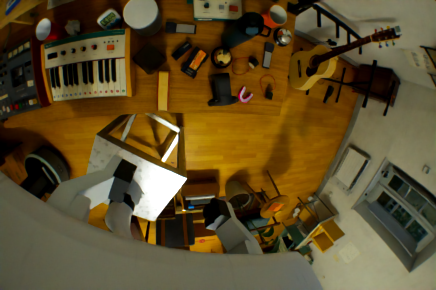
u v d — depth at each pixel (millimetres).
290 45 508
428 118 629
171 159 1508
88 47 317
